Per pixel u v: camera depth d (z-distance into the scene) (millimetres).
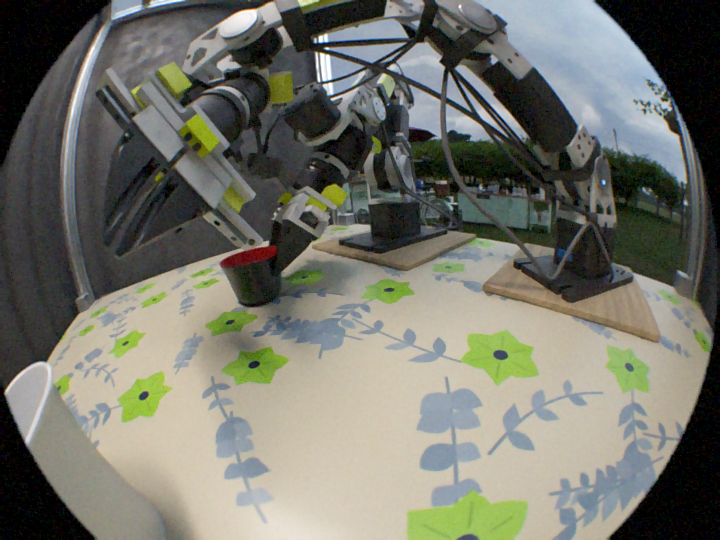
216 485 79
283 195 292
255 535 55
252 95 168
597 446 54
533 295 216
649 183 2461
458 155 8253
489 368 151
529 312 206
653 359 70
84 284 334
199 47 123
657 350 72
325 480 91
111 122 304
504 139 222
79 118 197
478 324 206
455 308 239
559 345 149
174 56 342
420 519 63
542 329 175
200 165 127
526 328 183
